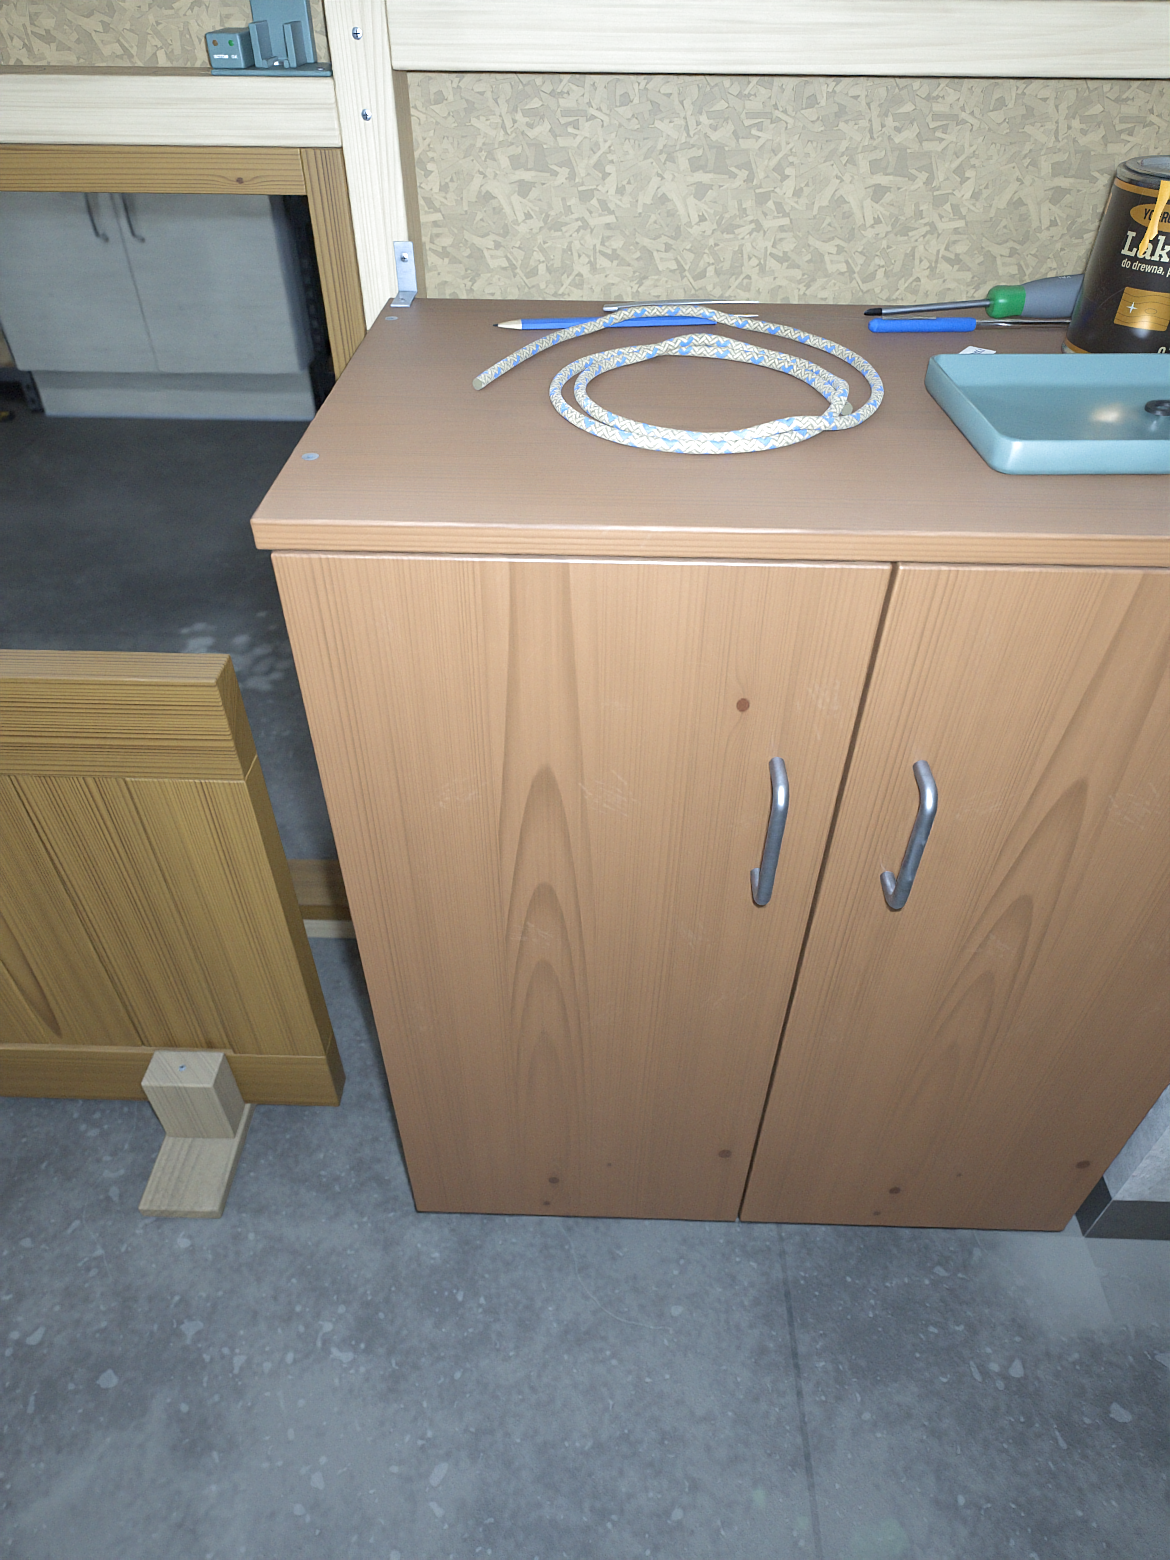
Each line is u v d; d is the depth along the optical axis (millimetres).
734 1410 957
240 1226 1090
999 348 734
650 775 625
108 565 2217
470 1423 948
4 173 780
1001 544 511
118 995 1059
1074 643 551
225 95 747
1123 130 804
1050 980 749
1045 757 606
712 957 742
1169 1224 1060
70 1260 1061
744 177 833
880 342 743
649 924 719
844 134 811
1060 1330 1014
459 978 768
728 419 623
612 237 866
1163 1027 783
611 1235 1085
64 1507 895
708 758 614
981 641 552
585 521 514
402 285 829
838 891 690
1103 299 676
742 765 617
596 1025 803
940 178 829
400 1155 1154
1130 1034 791
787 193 840
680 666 569
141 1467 919
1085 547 511
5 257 2555
